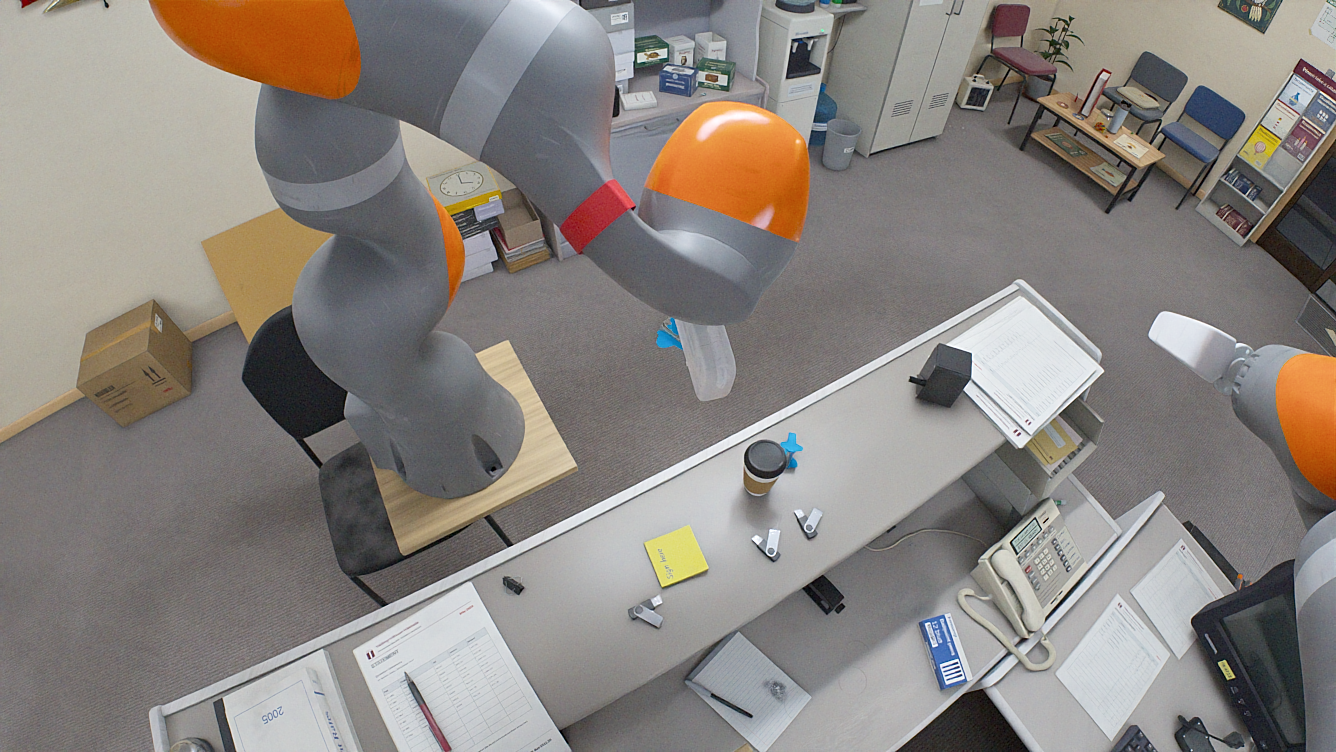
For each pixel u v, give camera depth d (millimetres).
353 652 723
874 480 938
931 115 3486
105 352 1901
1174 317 517
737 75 2695
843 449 973
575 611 790
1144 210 3473
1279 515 2028
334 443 2110
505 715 693
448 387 742
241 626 1640
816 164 3418
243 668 1555
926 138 3741
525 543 842
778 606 1131
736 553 855
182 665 1520
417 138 2416
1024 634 1061
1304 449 359
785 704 1005
